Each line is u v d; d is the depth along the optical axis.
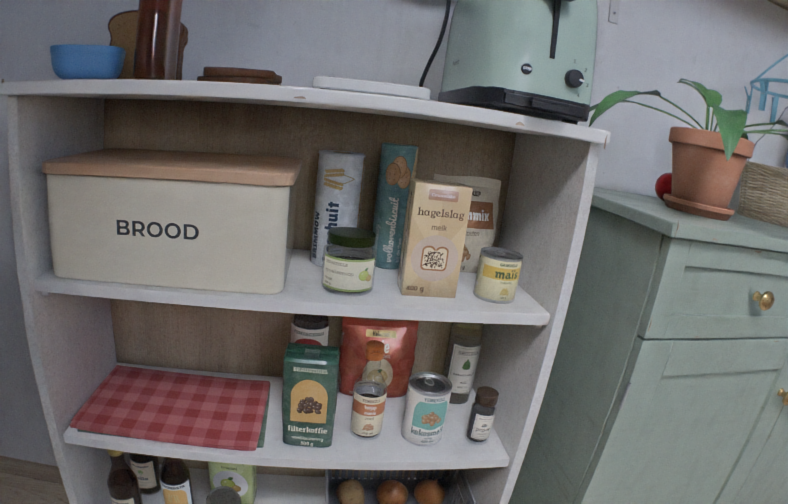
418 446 0.771
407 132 0.822
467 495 0.933
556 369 0.829
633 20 0.803
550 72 0.526
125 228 0.579
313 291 0.667
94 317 0.785
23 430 0.932
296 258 0.808
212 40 0.744
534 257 0.746
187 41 0.695
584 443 0.704
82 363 0.736
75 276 0.590
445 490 1.004
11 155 0.509
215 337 0.901
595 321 0.719
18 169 0.516
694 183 0.670
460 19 0.632
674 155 0.705
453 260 0.682
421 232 0.664
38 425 0.932
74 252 0.580
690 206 0.673
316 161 0.821
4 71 0.703
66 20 0.695
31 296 0.570
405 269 0.679
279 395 0.875
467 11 0.599
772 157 0.927
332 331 0.923
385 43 0.779
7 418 0.919
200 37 0.740
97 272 0.592
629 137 0.876
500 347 0.855
